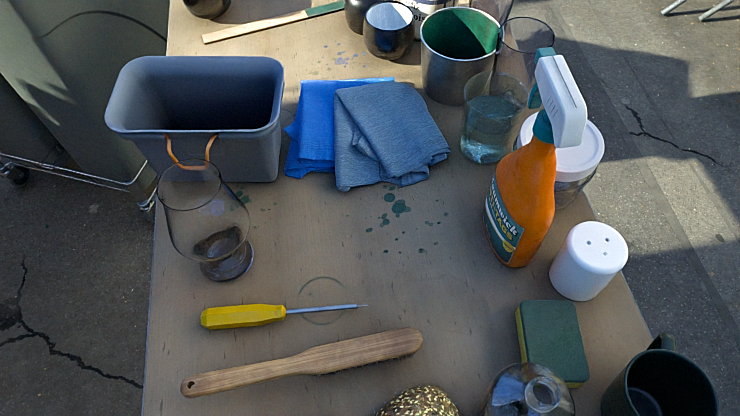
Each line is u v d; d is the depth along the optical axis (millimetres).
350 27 932
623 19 2130
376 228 717
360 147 746
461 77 782
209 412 588
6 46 1090
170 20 958
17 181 1671
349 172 747
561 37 2073
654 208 1636
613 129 1812
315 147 759
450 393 598
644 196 1661
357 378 608
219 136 639
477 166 774
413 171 756
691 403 539
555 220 723
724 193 1665
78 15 1122
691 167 1721
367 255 695
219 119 769
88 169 1493
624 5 2179
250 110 753
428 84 830
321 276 678
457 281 674
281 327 641
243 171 731
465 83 795
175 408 591
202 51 913
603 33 2084
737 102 1878
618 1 2193
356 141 761
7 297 1485
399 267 685
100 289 1497
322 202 741
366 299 661
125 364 1380
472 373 610
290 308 655
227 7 942
